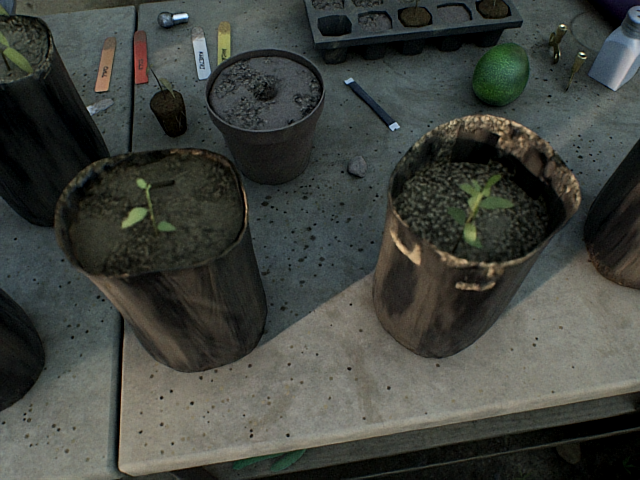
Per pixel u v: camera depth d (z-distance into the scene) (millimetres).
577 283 544
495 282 363
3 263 569
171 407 482
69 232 356
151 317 376
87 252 357
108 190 390
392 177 376
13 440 469
